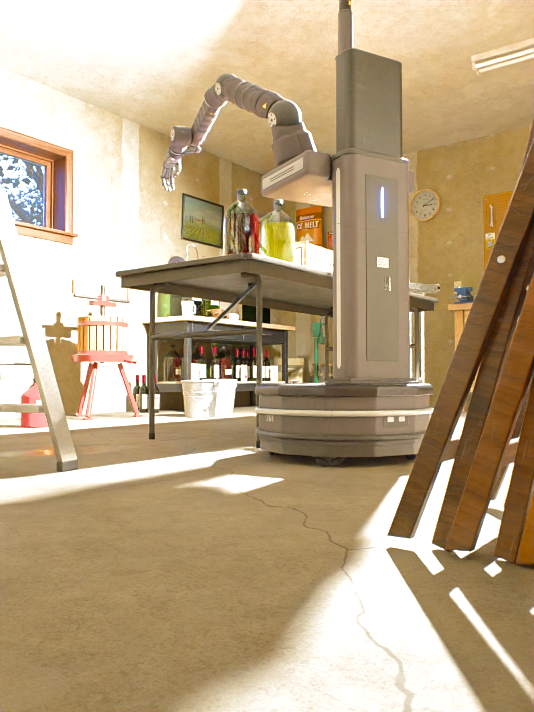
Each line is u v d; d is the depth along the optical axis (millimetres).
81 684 583
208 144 6075
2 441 2846
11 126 4621
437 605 784
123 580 883
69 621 734
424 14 3909
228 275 2852
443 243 6080
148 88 4901
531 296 931
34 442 2800
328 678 594
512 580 881
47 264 4832
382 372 2077
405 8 3845
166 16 3928
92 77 4722
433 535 1039
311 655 643
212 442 2791
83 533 1151
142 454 2352
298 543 1080
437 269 6109
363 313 2048
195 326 5369
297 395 2025
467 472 1009
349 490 1591
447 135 5856
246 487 1636
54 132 4905
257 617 746
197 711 535
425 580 881
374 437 1969
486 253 5814
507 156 5751
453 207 6032
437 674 602
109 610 769
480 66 4382
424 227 6197
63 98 4975
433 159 6161
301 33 4123
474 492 973
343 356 2047
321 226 6785
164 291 3087
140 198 5578
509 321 977
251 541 1094
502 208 5741
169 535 1136
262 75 4693
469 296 5209
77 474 1862
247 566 948
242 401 6622
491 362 991
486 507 969
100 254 5225
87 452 2418
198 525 1213
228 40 4207
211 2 3782
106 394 5244
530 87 4892
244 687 577
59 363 4897
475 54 4392
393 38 4185
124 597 814
